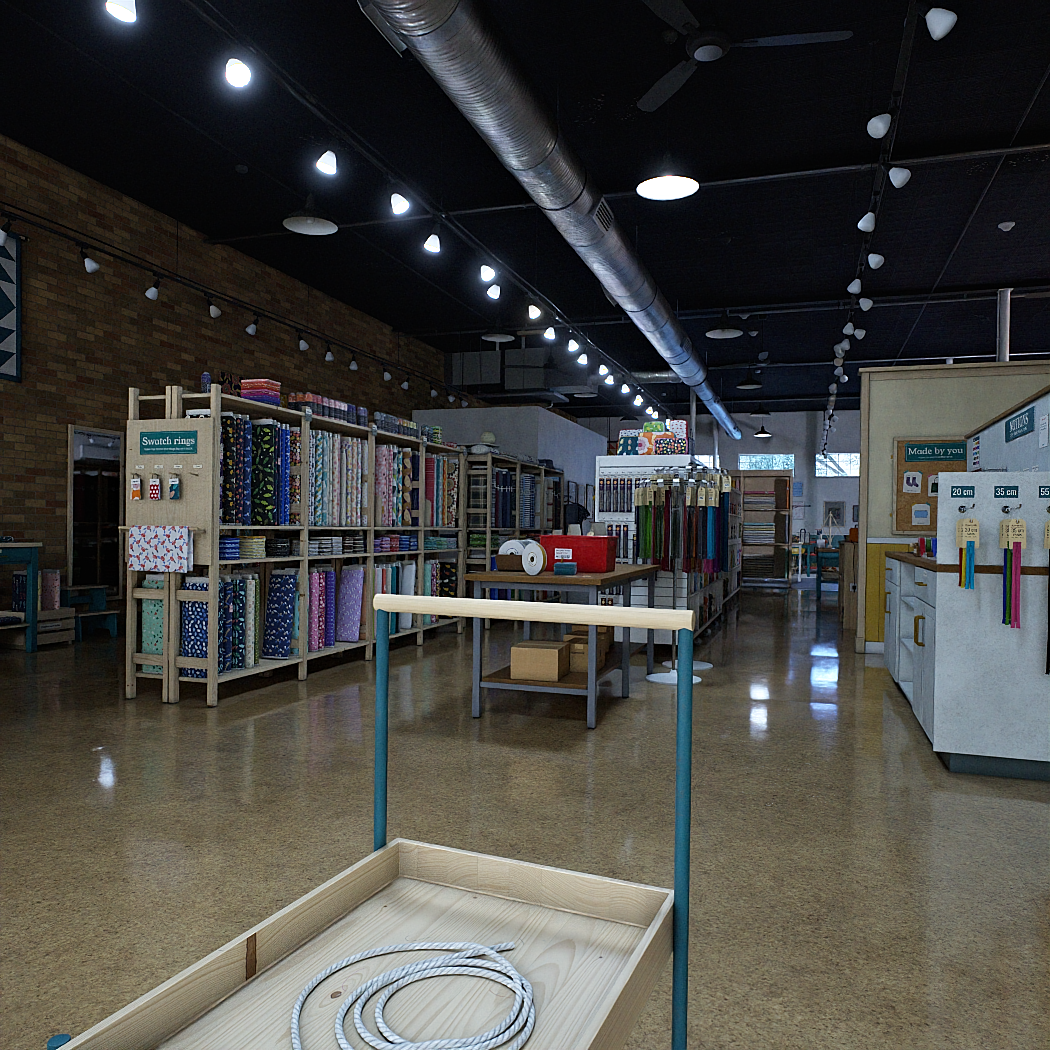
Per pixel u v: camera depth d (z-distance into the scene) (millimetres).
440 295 11388
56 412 7340
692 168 7266
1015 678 3496
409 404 13832
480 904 1064
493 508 8528
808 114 6295
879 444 7060
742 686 5498
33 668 5782
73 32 5375
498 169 7344
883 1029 1728
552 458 13993
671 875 2481
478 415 13541
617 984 795
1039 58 5510
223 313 9408
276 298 10338
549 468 10255
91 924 2128
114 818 2889
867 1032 1717
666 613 970
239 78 3394
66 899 2266
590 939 978
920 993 1865
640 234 8914
